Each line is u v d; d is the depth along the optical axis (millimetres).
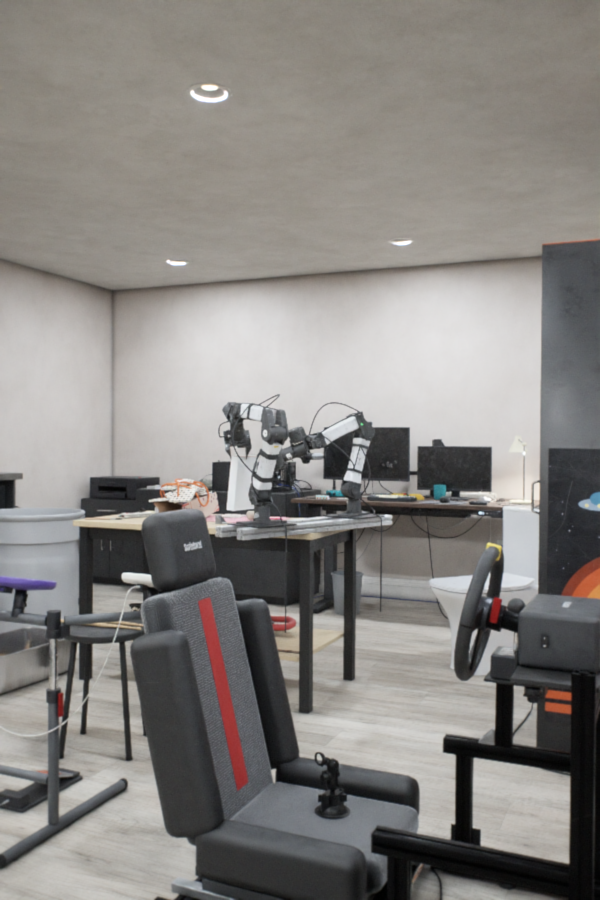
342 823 1984
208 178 3920
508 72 2776
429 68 2751
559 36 2528
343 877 1722
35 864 2173
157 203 4340
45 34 2539
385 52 2640
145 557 4312
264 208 4418
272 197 4218
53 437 6225
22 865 2167
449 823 2424
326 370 6118
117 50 2640
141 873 2132
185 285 6591
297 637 3780
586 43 2571
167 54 2665
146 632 2002
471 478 5373
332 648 4469
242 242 5177
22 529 4430
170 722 1885
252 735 2200
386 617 5270
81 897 2018
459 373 5724
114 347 6869
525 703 3548
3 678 3595
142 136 3385
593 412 2815
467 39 2551
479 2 2337
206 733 1913
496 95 2961
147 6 2371
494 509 4866
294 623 3799
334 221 4669
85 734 3135
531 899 2023
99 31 2518
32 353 6007
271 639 2294
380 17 2423
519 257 5539
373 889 1792
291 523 3292
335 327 6086
